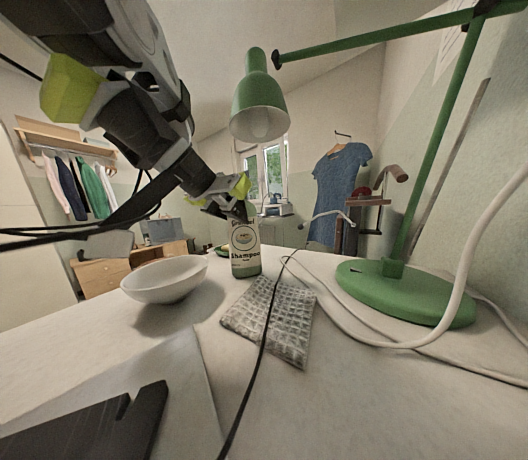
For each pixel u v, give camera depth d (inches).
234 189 6.49
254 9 36.71
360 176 56.95
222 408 4.08
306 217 73.31
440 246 12.06
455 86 6.15
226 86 59.63
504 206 7.46
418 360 5.01
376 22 9.29
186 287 8.03
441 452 3.19
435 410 3.82
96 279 59.02
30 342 6.59
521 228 6.67
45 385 4.87
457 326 6.01
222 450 2.86
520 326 6.06
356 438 3.44
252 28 40.62
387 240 26.55
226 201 7.51
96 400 4.07
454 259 10.45
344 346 5.63
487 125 8.81
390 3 8.42
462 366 4.66
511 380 4.22
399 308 6.63
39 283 47.02
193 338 5.86
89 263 56.76
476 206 9.06
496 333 5.81
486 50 9.33
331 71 54.71
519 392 4.07
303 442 3.42
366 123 52.43
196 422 3.55
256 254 11.07
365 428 3.58
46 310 48.54
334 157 48.63
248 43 44.31
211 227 123.06
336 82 54.60
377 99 49.46
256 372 4.66
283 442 3.44
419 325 6.36
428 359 5.02
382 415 3.78
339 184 47.14
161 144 5.74
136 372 4.73
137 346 6.10
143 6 4.20
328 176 50.70
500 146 7.93
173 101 6.30
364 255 51.67
